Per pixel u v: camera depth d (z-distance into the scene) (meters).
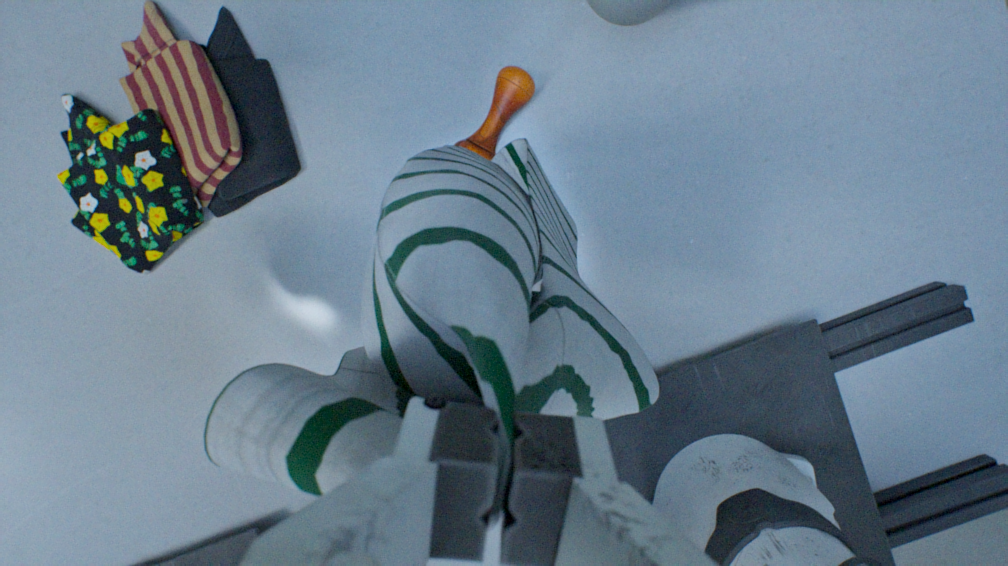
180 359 0.592
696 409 0.554
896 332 0.557
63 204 0.569
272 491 0.612
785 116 0.561
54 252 0.576
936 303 0.547
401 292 0.159
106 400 0.597
